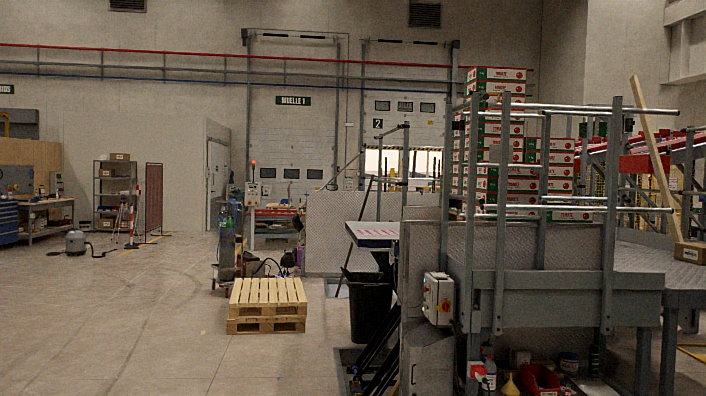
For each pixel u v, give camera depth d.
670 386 3.113
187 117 12.937
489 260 3.563
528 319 3.002
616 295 3.047
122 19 16.632
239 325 5.437
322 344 4.916
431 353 3.133
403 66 17.518
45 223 11.241
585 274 3.000
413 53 17.605
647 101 15.356
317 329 5.374
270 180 17.297
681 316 5.541
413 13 17.518
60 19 16.451
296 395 3.793
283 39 17.159
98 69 16.646
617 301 3.050
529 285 2.970
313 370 4.274
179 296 6.576
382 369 3.980
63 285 6.994
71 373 4.078
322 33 17.272
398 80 17.435
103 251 9.795
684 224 4.450
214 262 8.981
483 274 2.940
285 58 17.032
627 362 4.660
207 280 7.545
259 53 17.109
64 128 12.668
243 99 17.141
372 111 17.501
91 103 16.683
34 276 7.495
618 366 4.555
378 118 17.534
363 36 17.409
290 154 17.314
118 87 16.736
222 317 5.709
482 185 3.652
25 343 4.722
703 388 4.124
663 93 15.391
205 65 16.962
